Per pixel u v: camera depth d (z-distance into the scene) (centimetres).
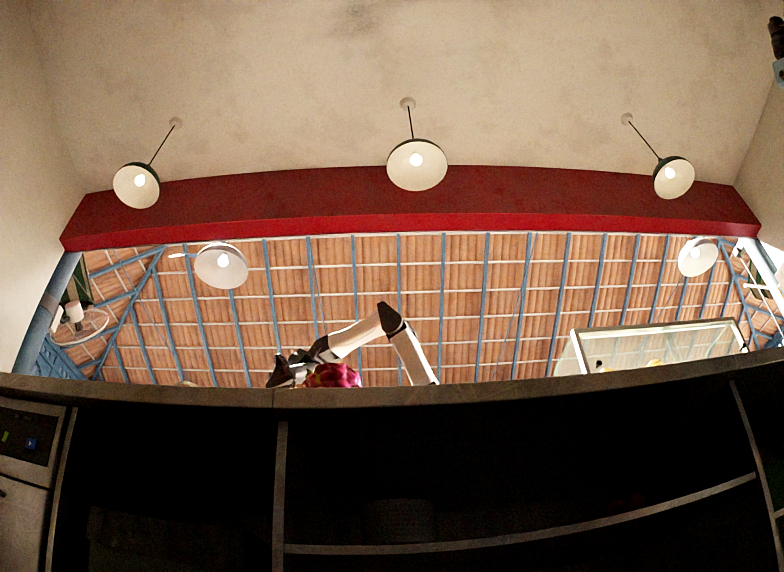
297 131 243.5
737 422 76.5
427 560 71.4
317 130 244.1
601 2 186.0
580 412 82.1
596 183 260.8
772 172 227.7
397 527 72.8
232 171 259.4
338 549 63.6
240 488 108.9
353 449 87.8
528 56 213.7
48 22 160.1
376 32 202.5
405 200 243.0
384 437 83.8
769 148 226.2
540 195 249.6
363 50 209.8
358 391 76.1
